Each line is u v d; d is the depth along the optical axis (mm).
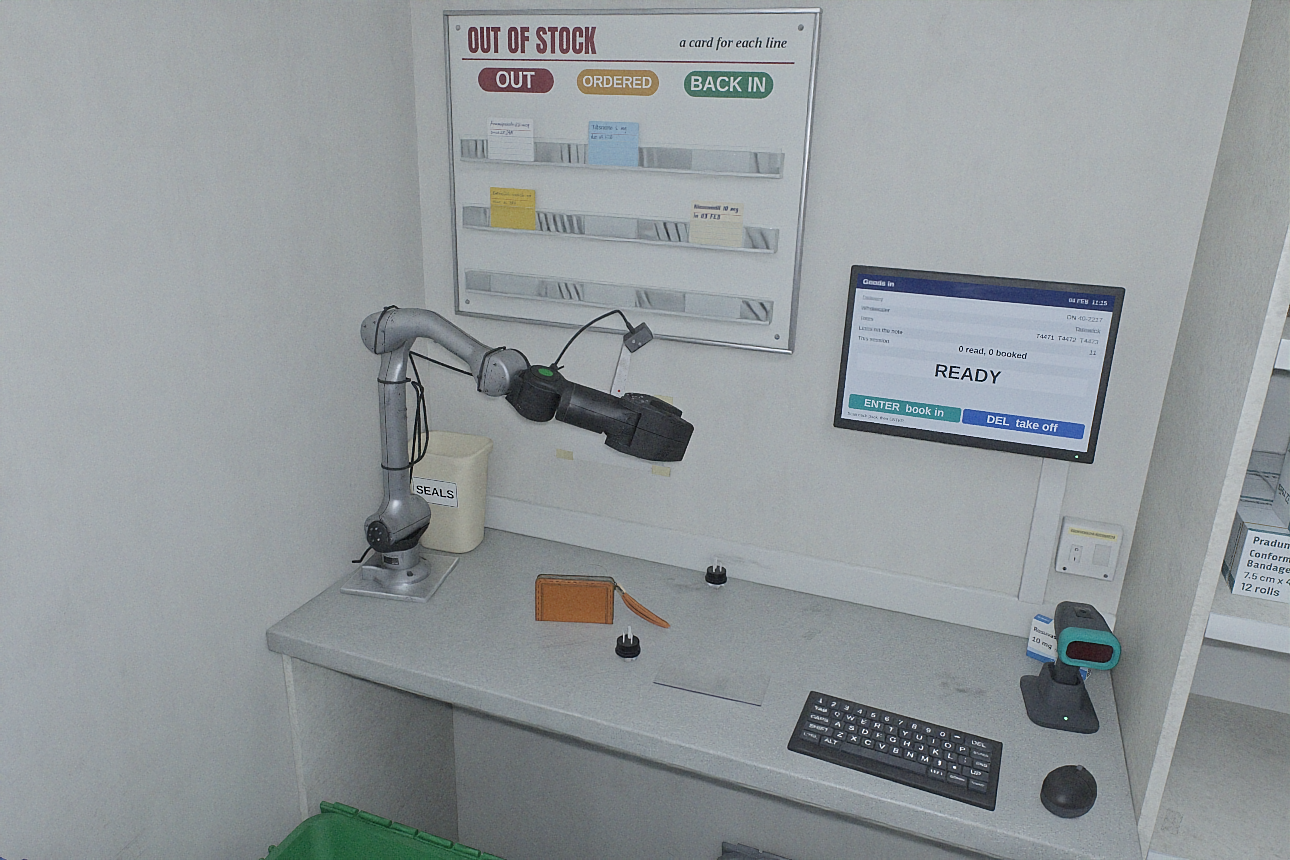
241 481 1402
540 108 1567
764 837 1878
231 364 1350
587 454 1757
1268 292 933
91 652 1196
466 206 1659
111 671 1229
